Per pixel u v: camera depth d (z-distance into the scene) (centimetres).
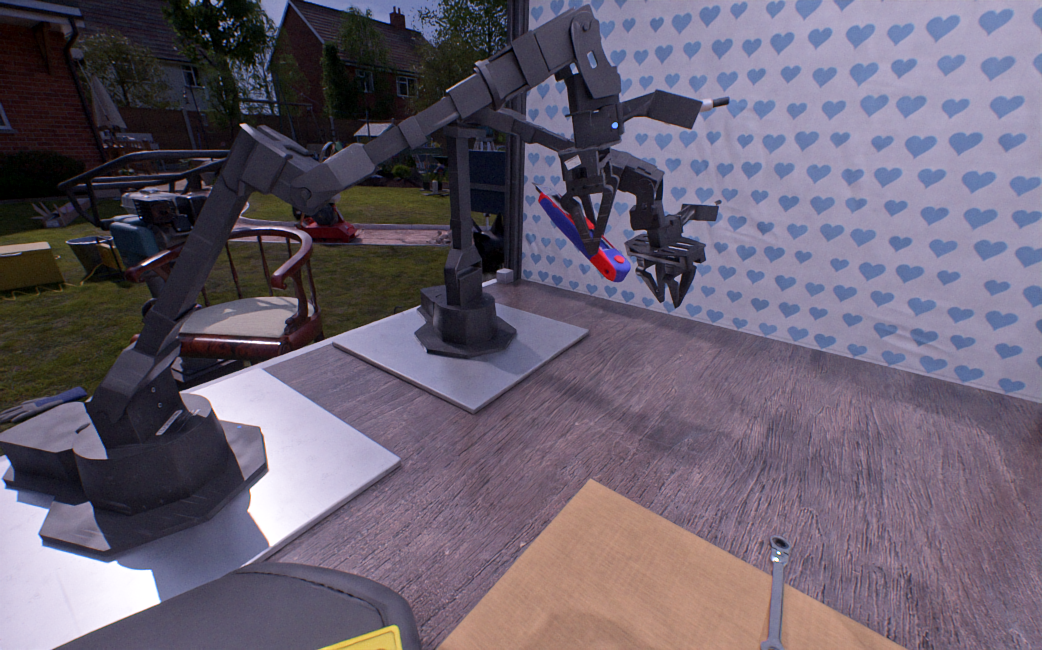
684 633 37.0
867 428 65.4
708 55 85.4
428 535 46.1
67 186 162.7
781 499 51.8
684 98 39.4
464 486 52.7
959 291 74.7
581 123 43.6
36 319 266.1
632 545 45.0
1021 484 55.0
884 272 79.9
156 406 47.4
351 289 333.1
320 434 59.5
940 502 51.9
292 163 37.0
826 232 83.2
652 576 41.8
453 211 78.6
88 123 816.5
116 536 42.8
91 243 344.3
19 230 499.7
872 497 52.4
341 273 368.7
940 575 43.0
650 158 98.3
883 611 39.5
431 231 579.1
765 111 82.8
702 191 94.0
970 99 66.9
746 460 58.1
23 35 728.3
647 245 70.4
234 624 11.2
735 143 87.4
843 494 52.8
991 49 64.1
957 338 76.8
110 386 41.0
